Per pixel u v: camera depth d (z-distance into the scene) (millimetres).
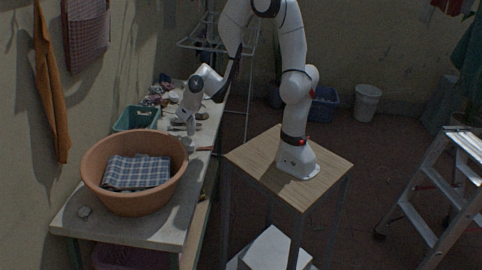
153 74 2126
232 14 1338
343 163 1600
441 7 1843
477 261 2313
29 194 1043
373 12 3595
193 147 1548
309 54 3843
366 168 3094
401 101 3985
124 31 1639
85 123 1349
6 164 935
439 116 3671
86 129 1362
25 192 1024
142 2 1836
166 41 2341
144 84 1981
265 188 1416
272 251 1877
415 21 3594
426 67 3790
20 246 1025
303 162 1461
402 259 2267
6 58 901
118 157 1324
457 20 3552
